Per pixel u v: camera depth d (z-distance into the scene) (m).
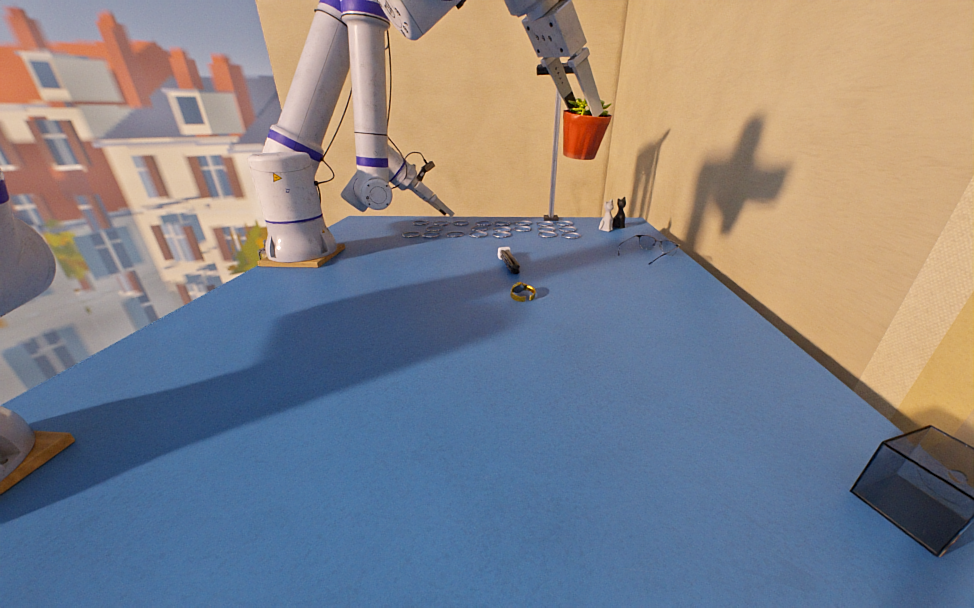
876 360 0.655
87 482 0.438
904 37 0.625
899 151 0.627
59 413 0.544
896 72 0.637
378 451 0.474
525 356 0.661
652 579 0.339
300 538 0.376
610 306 0.833
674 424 0.509
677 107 1.584
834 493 0.413
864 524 0.382
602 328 0.746
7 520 0.397
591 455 0.464
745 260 1.056
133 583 0.341
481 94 2.814
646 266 1.055
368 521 0.391
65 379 0.618
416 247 1.242
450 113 2.894
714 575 0.341
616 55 2.623
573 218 1.578
